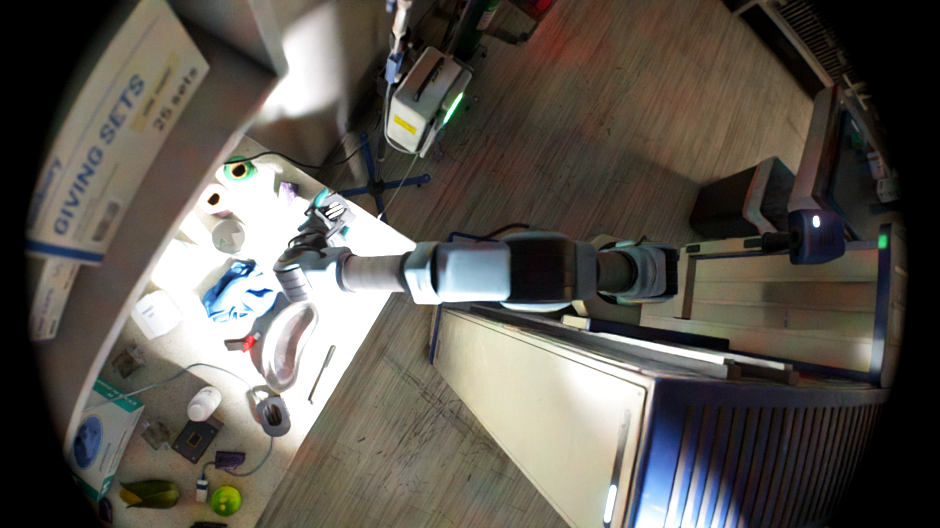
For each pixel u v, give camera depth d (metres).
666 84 2.253
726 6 2.447
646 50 2.222
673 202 2.233
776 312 0.980
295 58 0.889
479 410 0.989
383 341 1.775
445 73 0.716
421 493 1.802
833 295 0.833
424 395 1.819
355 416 1.733
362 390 1.745
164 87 0.270
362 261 0.531
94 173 0.240
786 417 0.488
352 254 0.553
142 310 0.716
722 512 0.456
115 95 0.225
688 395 0.440
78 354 0.284
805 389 0.505
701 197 2.240
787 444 0.492
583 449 0.545
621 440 0.473
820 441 0.513
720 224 2.050
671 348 0.593
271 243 0.781
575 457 0.560
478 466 1.879
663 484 0.429
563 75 2.061
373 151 1.785
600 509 0.482
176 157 0.311
